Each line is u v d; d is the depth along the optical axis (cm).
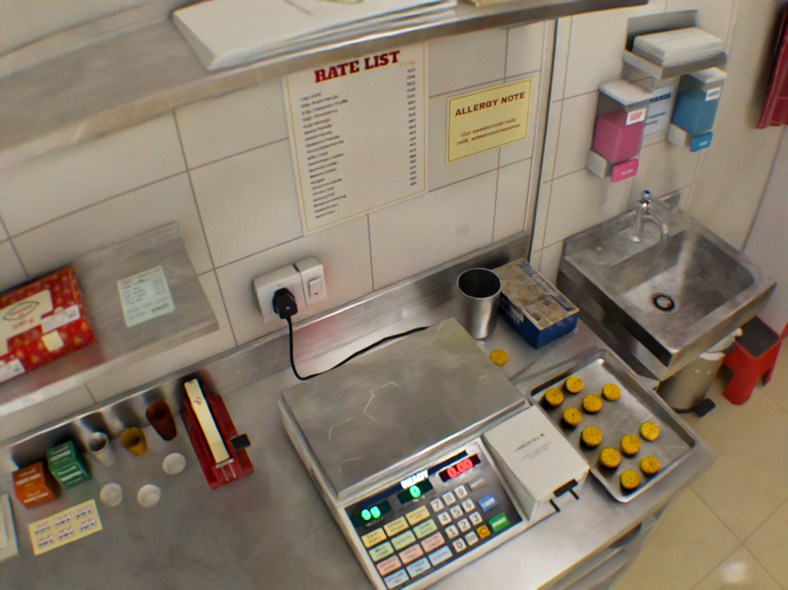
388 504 93.8
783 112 161.4
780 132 187.2
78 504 101.9
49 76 64.6
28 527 97.0
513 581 92.2
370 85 98.8
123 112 56.0
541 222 143.9
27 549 93.6
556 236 150.3
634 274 160.6
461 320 129.6
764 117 159.1
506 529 94.5
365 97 99.7
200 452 109.0
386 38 66.4
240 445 99.2
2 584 87.4
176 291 87.4
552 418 115.5
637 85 126.1
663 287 163.5
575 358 125.6
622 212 159.8
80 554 94.2
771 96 154.1
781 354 235.8
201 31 65.9
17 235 81.1
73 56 68.9
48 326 75.7
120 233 91.0
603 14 114.5
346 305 126.0
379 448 98.2
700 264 164.8
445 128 112.5
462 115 112.4
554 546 96.4
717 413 216.5
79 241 87.7
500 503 96.5
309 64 63.7
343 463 96.2
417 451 97.6
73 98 58.4
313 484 106.8
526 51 110.9
